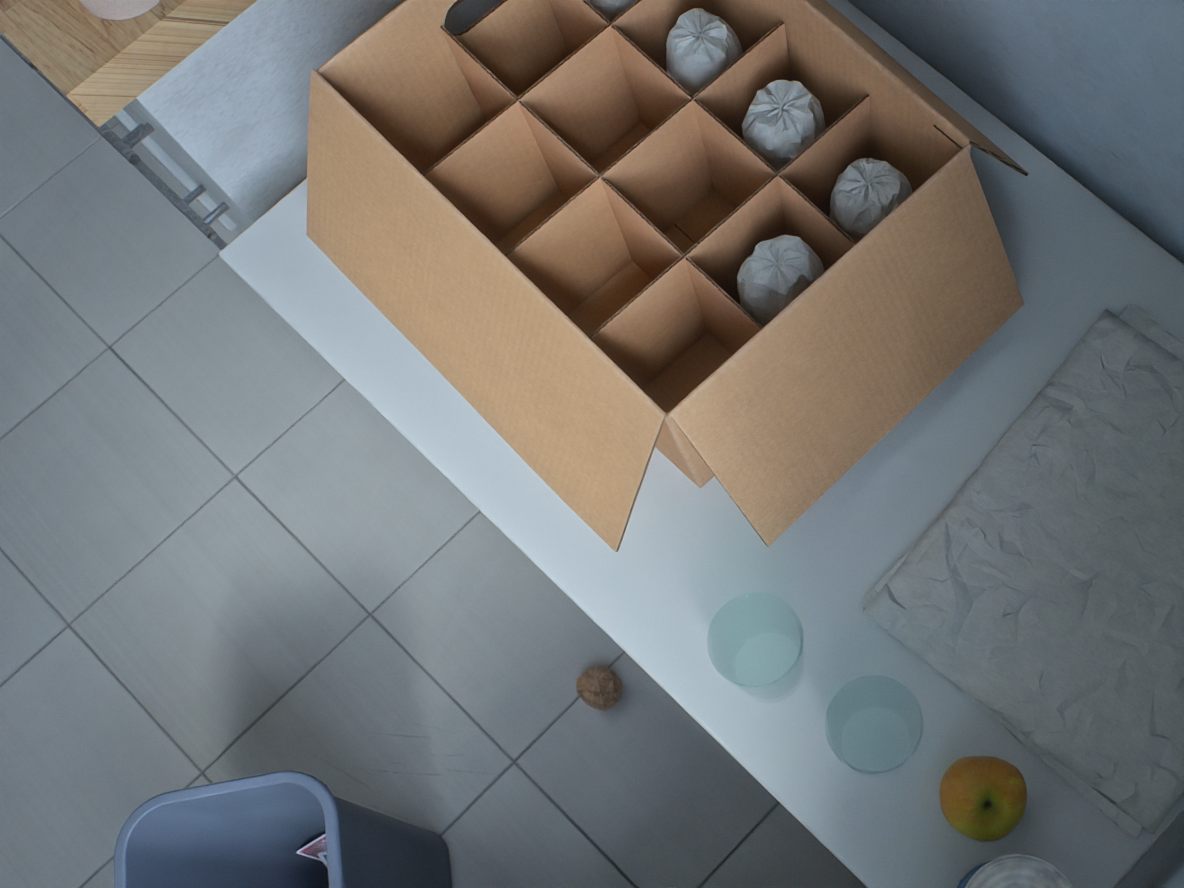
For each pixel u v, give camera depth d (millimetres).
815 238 967
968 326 981
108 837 1677
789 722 950
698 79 986
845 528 991
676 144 976
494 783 1689
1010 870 811
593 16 982
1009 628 960
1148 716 941
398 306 989
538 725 1709
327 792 1247
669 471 1007
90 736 1714
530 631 1745
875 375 943
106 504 1806
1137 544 977
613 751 1698
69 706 1726
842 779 938
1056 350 1030
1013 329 1036
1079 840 923
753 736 948
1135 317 1031
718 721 951
